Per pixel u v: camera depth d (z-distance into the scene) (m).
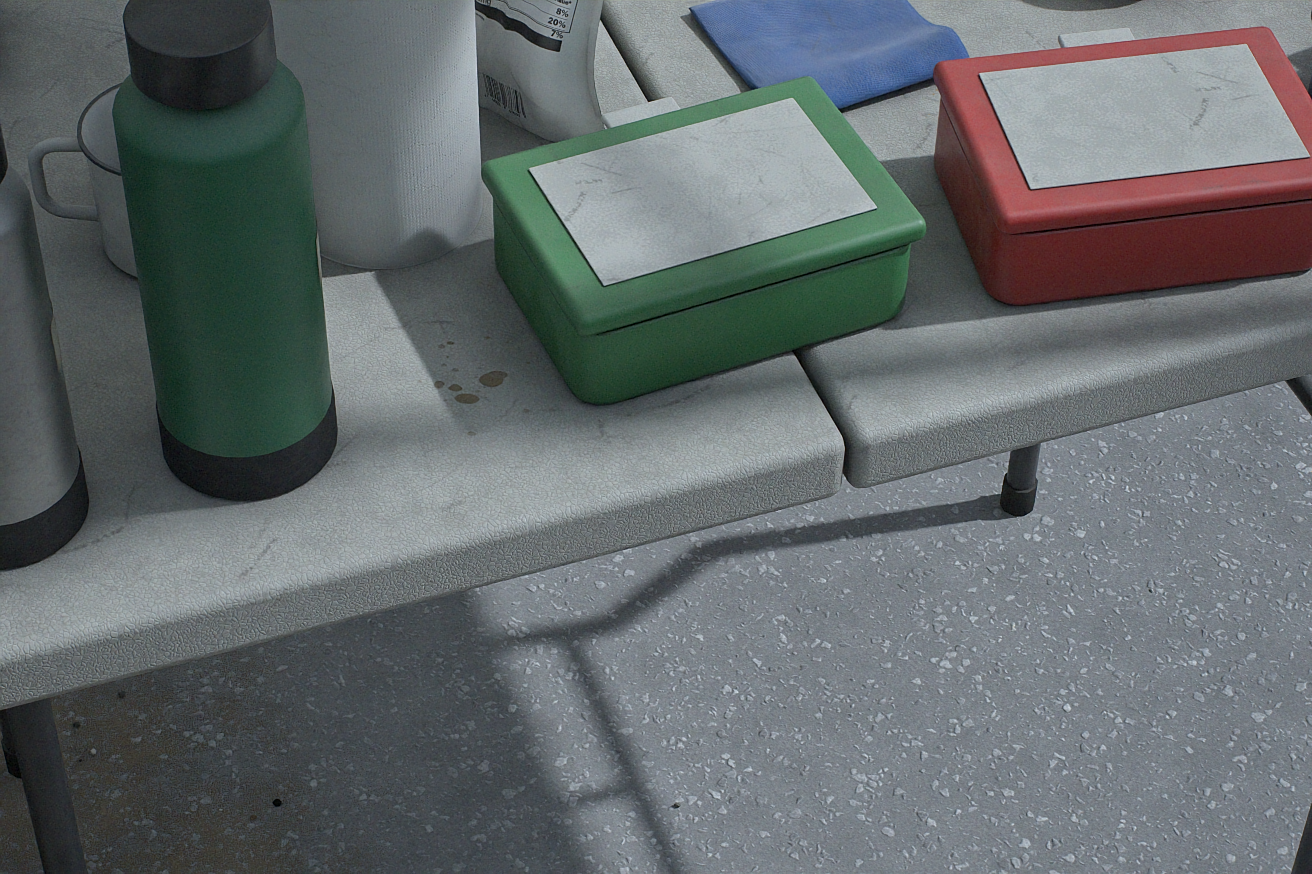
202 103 1.271
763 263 1.468
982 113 1.560
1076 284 1.545
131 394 1.493
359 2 1.438
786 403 1.495
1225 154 1.536
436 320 1.538
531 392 1.498
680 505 1.463
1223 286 1.567
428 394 1.496
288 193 1.319
